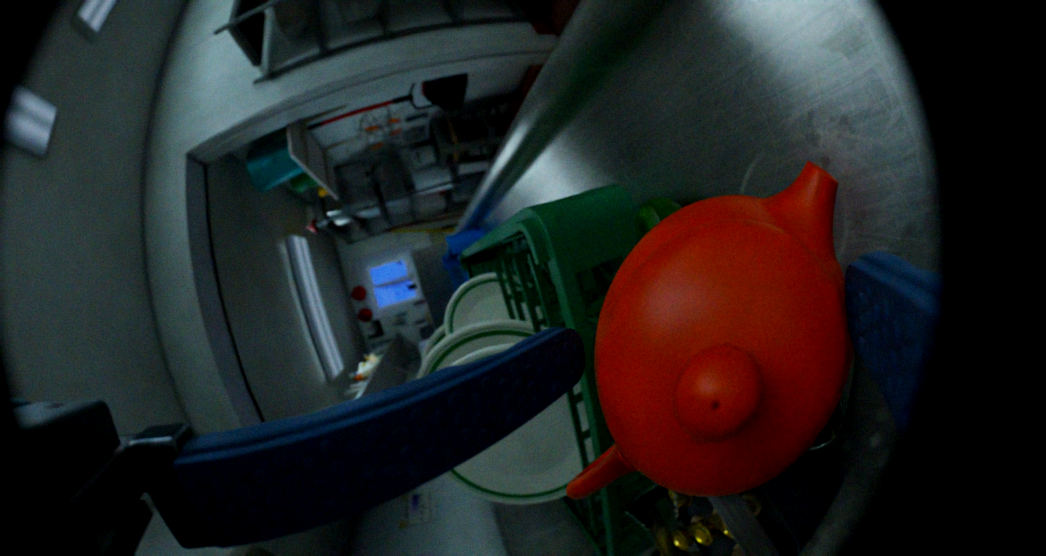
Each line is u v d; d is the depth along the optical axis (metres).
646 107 0.173
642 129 0.186
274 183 1.584
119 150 0.752
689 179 0.159
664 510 0.211
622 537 0.210
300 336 1.944
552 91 0.226
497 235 0.345
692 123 0.140
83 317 0.449
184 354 0.965
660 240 0.062
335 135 1.923
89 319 0.484
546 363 0.070
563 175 0.329
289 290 2.003
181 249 1.000
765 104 0.084
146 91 0.916
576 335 0.080
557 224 0.215
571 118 0.266
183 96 1.058
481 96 2.072
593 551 0.311
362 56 1.212
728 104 0.108
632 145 0.204
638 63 0.160
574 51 0.174
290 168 1.554
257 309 1.497
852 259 0.052
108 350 0.557
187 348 0.972
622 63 0.172
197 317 0.988
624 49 0.159
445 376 0.058
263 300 1.597
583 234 0.216
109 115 0.623
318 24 1.130
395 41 1.240
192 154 1.079
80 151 0.450
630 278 0.062
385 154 2.554
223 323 1.152
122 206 0.799
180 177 1.022
